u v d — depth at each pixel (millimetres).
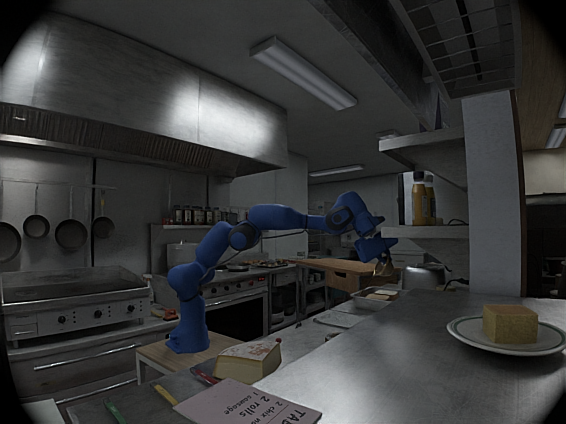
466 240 850
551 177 4489
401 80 415
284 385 296
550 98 2677
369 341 415
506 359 321
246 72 2234
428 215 1052
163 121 1903
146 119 1808
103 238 2334
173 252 2614
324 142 4105
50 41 1330
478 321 438
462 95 553
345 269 2399
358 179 6975
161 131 1891
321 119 3243
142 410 607
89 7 1373
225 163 3314
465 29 374
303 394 278
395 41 384
